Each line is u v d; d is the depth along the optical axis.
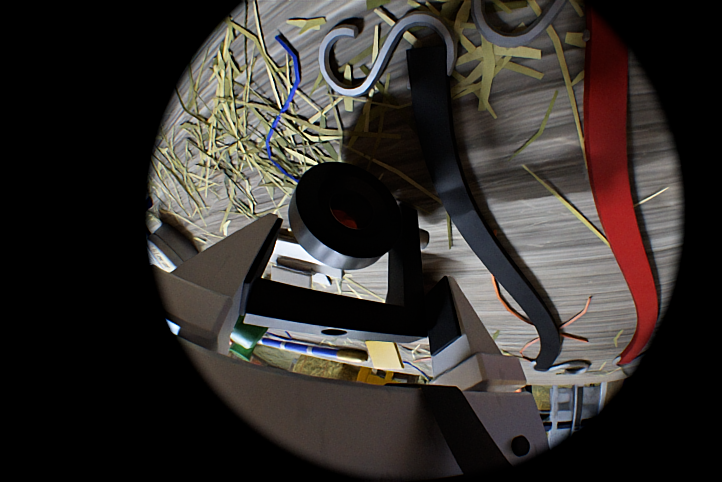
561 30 0.083
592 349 0.215
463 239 0.164
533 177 0.125
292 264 0.212
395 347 0.245
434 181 0.134
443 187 0.135
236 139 0.155
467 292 0.200
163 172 0.211
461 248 0.170
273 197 0.186
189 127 0.162
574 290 0.169
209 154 0.173
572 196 0.126
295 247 0.204
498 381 0.078
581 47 0.085
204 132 0.162
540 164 0.120
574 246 0.145
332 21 0.101
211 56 0.122
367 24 0.099
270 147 0.156
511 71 0.098
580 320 0.190
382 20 0.097
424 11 0.089
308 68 0.117
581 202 0.127
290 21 0.103
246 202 0.200
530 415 0.063
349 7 0.096
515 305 0.196
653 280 0.138
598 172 0.108
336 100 0.124
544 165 0.120
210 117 0.150
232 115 0.145
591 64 0.083
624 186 0.108
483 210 0.146
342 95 0.123
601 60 0.080
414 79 0.104
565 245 0.147
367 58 0.109
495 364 0.083
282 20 0.104
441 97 0.106
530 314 0.188
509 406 0.062
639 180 0.110
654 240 0.127
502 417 0.058
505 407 0.061
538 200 0.133
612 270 0.149
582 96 0.096
